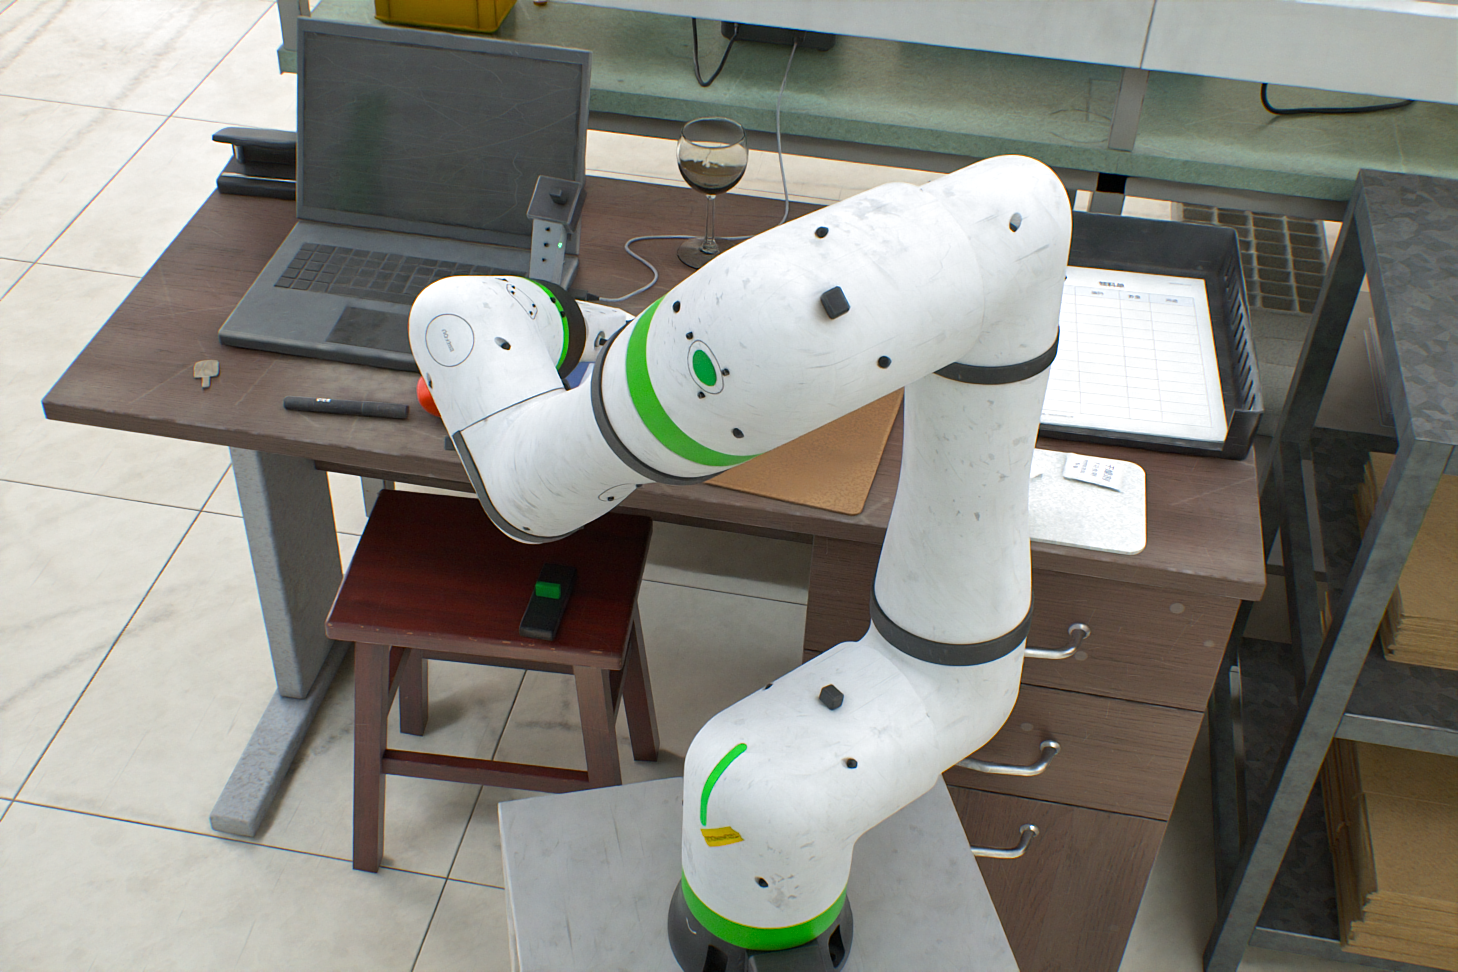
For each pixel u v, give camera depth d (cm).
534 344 138.3
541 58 178.7
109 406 166.3
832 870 127.7
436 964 205.6
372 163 185.7
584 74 178.5
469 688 240.3
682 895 136.0
